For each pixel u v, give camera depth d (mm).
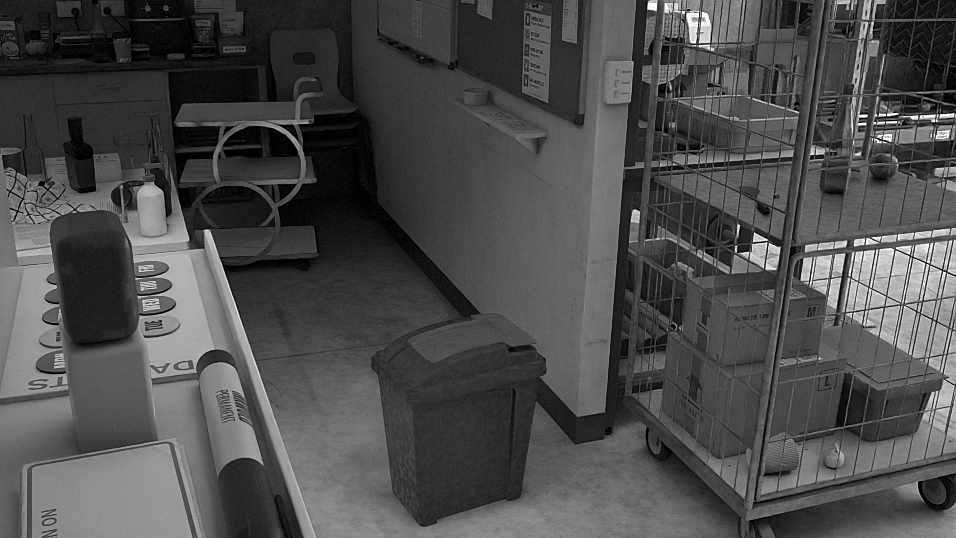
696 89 3439
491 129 3514
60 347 443
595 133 2747
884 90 6821
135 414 356
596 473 2945
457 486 2694
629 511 2761
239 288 4300
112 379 348
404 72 4493
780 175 2797
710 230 3247
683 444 2748
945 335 3963
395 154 4792
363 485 2860
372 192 5232
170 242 2636
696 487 2882
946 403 3406
